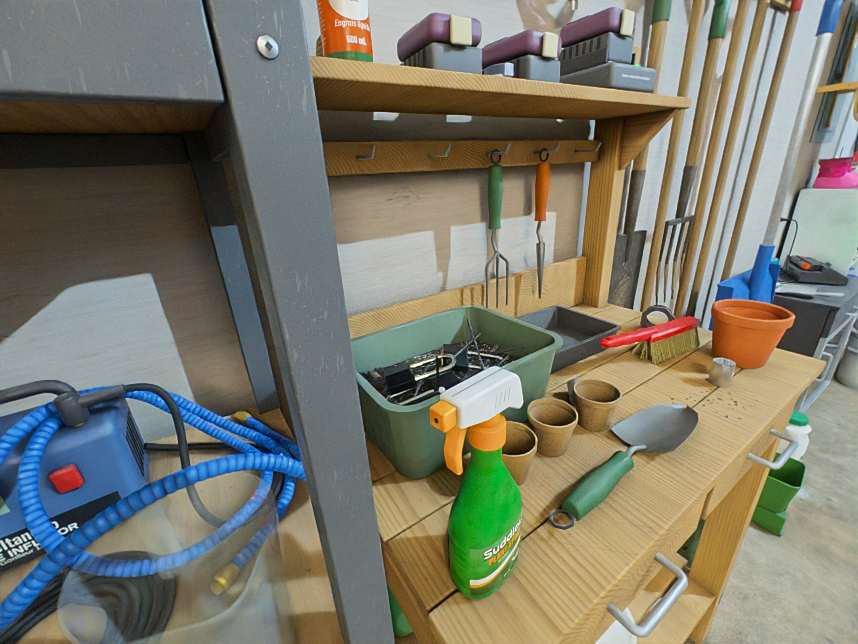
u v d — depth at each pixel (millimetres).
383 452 522
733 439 524
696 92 1173
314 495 227
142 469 448
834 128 2006
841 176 1851
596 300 1026
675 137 1055
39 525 323
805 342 1630
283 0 142
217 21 133
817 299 1602
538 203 811
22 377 482
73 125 372
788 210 1998
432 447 469
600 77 652
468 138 755
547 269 937
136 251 510
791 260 1937
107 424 393
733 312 746
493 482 315
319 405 200
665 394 634
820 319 1571
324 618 322
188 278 553
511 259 923
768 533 1318
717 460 490
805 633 1039
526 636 318
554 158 837
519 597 347
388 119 652
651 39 913
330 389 201
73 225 468
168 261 534
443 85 460
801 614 1082
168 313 552
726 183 1480
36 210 447
